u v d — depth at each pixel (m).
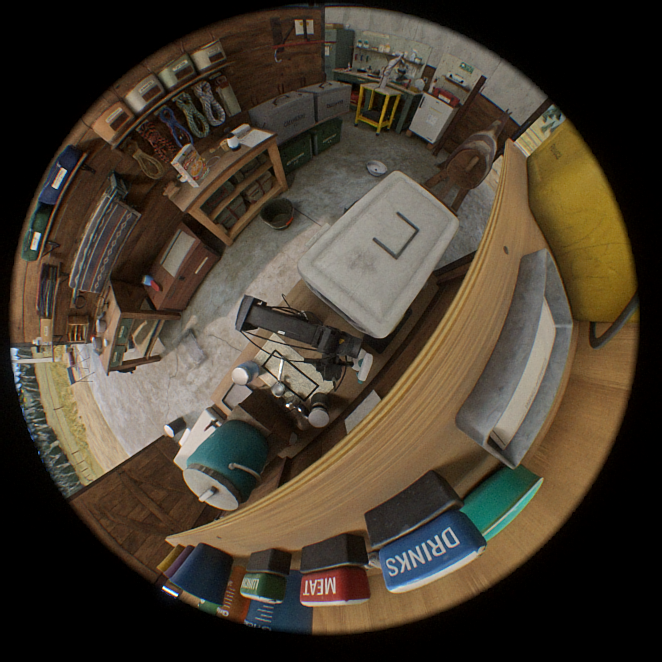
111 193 0.332
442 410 0.078
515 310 0.071
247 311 0.409
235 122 0.826
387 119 1.566
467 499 0.064
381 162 1.702
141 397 1.603
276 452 0.584
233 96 0.485
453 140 1.434
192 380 1.617
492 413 0.054
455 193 1.695
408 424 0.078
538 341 0.069
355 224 0.489
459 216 1.682
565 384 0.077
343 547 0.058
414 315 0.842
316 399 0.733
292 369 0.829
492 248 0.081
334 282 0.487
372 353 0.835
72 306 0.433
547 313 0.070
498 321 0.080
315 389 0.826
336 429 0.750
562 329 0.063
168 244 1.231
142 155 0.395
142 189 0.660
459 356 0.079
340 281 0.485
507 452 0.064
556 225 0.055
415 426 0.078
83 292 0.530
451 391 0.079
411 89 0.796
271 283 1.650
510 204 0.083
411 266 0.485
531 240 0.082
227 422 0.557
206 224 1.168
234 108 0.600
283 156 1.376
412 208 0.491
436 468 0.077
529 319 0.057
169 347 1.629
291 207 1.435
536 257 0.061
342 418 0.797
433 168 1.708
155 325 1.332
